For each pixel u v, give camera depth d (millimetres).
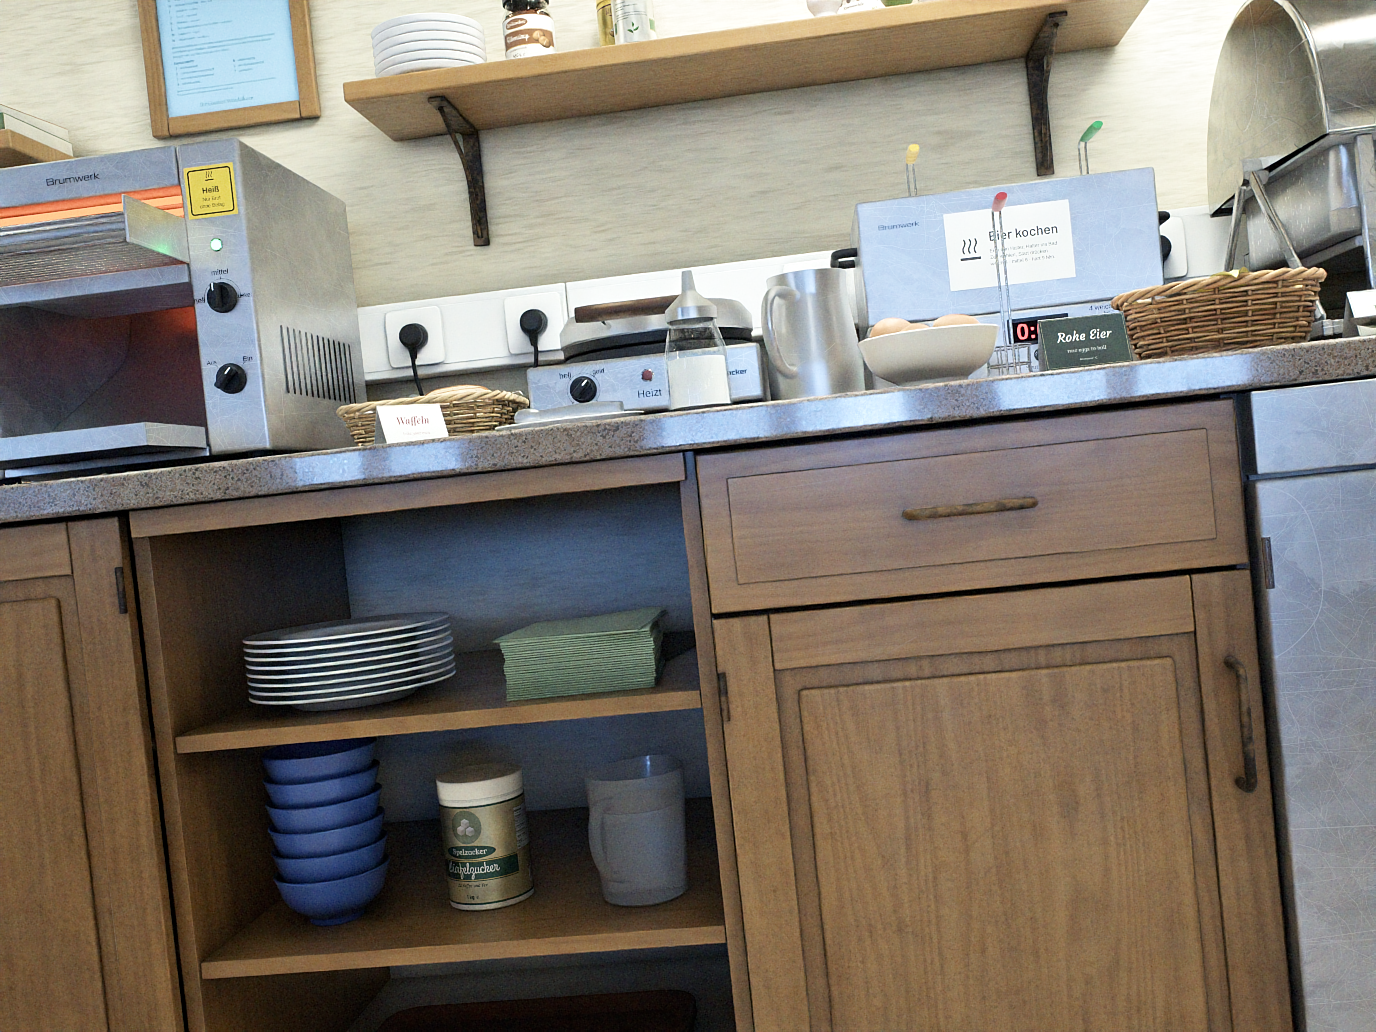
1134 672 1296
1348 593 1249
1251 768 1249
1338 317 1837
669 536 1938
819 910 1340
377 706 1488
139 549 1410
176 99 1998
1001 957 1317
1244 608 1283
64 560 1396
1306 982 1265
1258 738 1286
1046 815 1308
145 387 1758
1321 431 1247
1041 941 1313
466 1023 1736
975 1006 1321
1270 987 1292
